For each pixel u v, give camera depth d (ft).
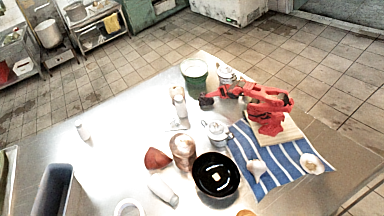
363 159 1.256
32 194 2.345
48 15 10.798
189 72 3.176
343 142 1.395
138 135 2.648
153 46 8.655
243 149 1.881
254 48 6.047
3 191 2.450
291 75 4.539
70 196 1.949
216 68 3.145
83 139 2.886
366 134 2.631
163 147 2.343
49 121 6.872
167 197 1.711
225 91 2.214
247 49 6.158
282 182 1.403
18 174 2.707
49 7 10.712
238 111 2.319
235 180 1.578
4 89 10.128
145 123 2.783
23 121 7.343
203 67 3.066
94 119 3.226
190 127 2.435
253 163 1.598
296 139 1.645
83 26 11.388
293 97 4.012
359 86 3.273
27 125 7.063
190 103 2.771
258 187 1.478
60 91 8.278
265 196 1.384
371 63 3.503
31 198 2.294
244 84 2.005
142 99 3.226
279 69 4.901
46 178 2.148
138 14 9.791
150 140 2.506
